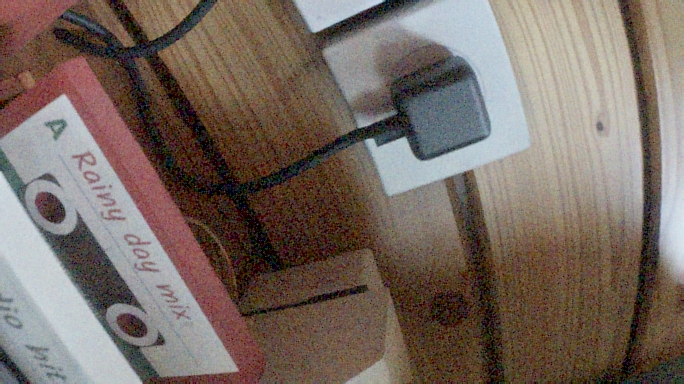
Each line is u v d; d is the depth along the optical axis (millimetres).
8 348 88
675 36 86
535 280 205
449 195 215
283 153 253
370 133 176
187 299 114
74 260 128
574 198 169
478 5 135
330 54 181
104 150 103
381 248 253
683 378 112
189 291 113
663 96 107
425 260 242
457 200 218
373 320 170
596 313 184
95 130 102
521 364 236
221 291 117
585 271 180
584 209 167
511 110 148
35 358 84
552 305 204
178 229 111
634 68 123
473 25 141
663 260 137
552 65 147
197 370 127
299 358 178
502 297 223
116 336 137
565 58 141
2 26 117
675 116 104
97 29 213
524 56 155
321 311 198
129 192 106
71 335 77
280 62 225
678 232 123
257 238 307
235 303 212
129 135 107
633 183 139
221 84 248
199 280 111
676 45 88
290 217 274
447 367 272
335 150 188
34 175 118
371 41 169
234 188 224
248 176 272
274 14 212
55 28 207
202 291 111
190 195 251
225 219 297
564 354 211
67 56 209
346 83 184
